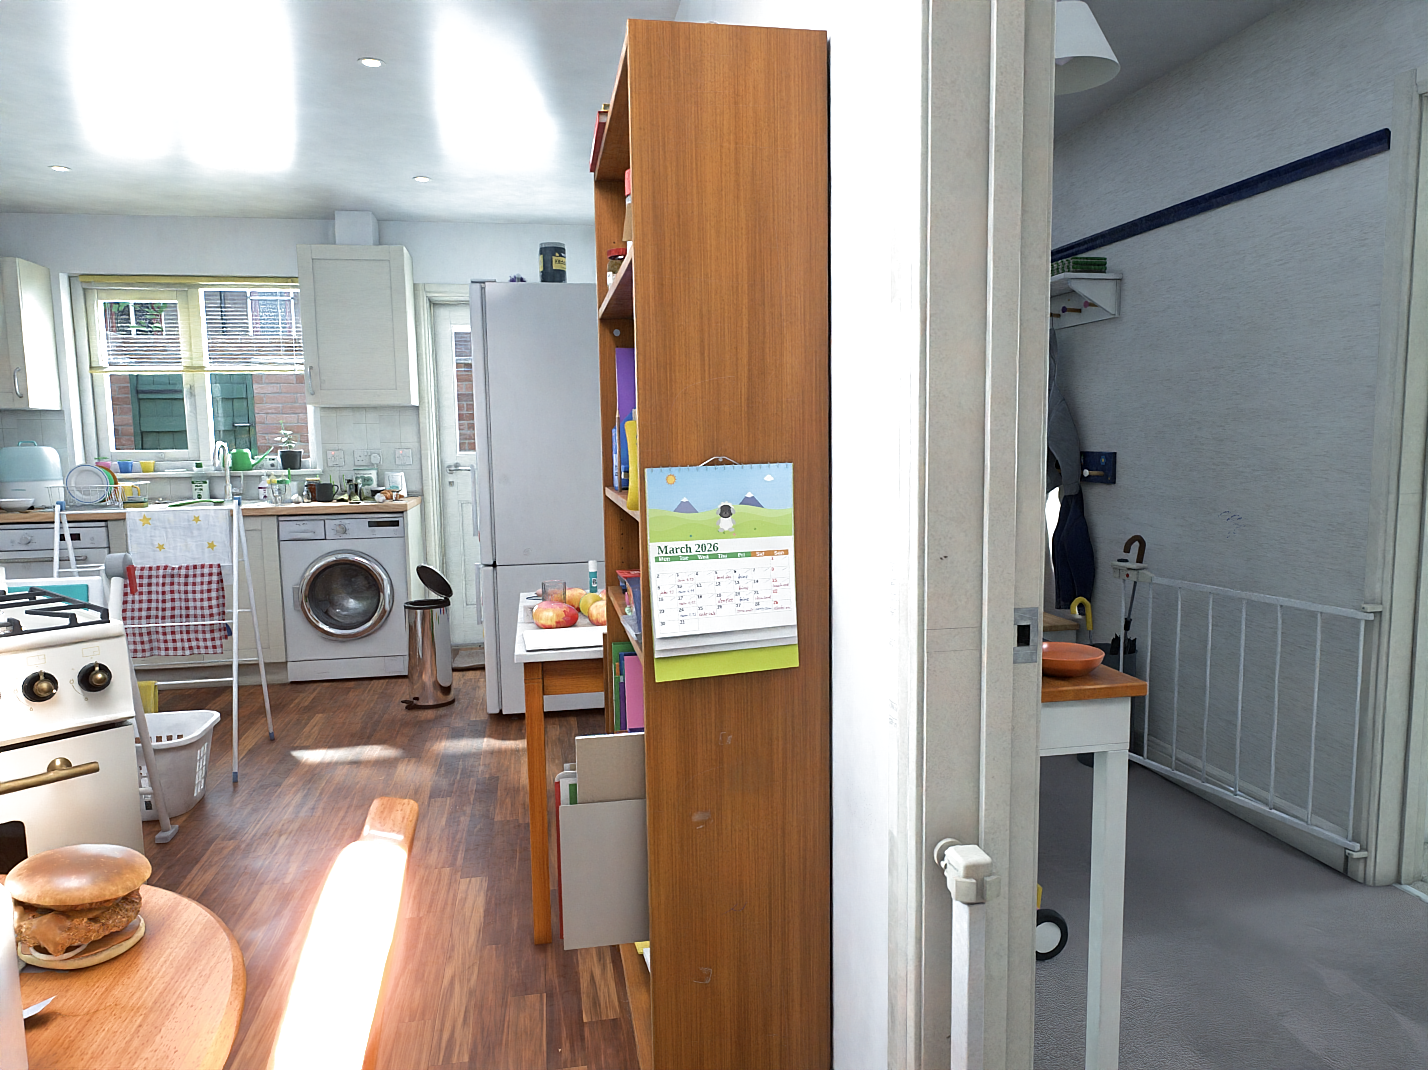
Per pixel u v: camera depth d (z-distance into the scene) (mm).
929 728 1129
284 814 3169
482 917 2465
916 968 1166
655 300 1373
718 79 1357
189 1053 743
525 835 2970
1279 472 2828
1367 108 2489
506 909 2505
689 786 1459
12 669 1586
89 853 902
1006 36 1046
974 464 1104
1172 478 3305
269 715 3925
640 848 1479
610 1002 2085
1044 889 2565
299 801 3282
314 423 5290
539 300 3997
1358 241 2530
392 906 440
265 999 2117
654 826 1456
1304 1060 1857
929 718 1128
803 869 1506
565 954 2282
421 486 5423
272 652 4824
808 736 1484
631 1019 2023
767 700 1466
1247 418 2947
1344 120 2560
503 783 3422
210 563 3555
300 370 5290
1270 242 2830
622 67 1458
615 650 2177
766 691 1465
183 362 5261
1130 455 3533
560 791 1460
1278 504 2836
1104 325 3664
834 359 1418
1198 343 3151
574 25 2799
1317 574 2703
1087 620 3550
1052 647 1461
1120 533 3611
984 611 1118
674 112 1351
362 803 3254
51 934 847
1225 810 3074
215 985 835
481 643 5782
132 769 1722
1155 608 3422
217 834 3016
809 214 1400
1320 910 2430
